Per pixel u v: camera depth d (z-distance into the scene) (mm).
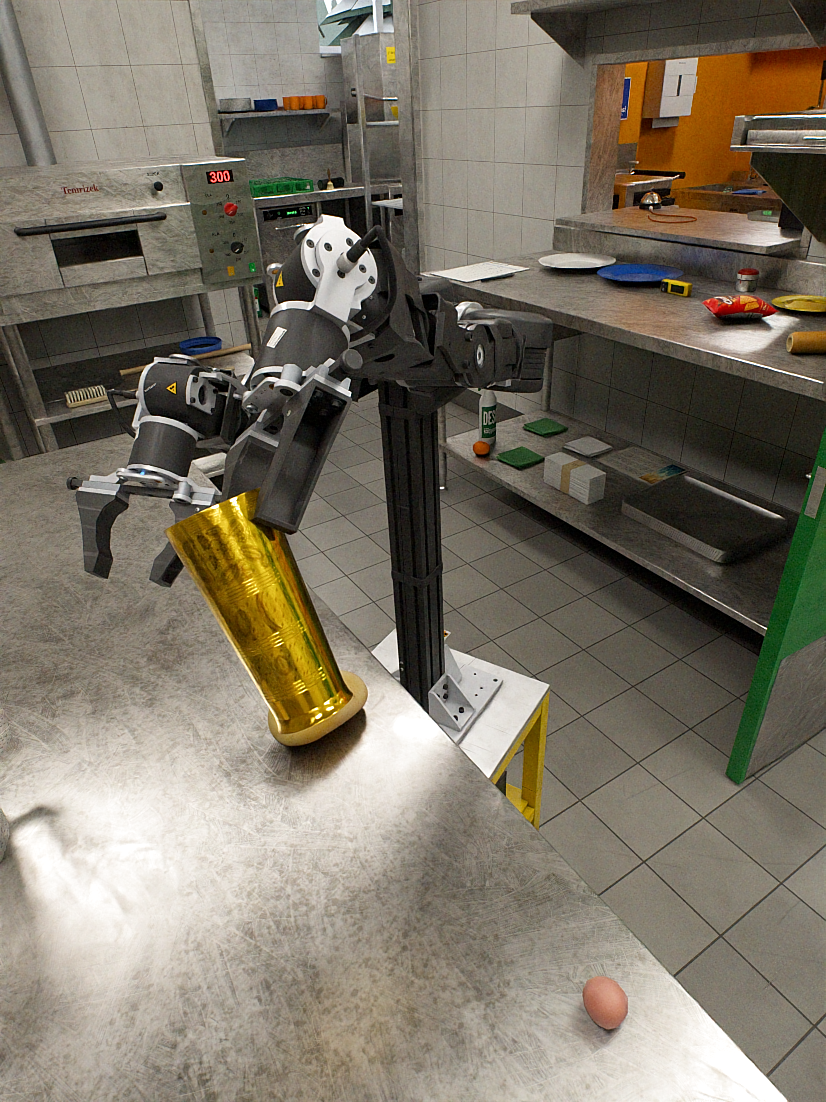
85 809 653
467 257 3460
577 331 2446
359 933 545
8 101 2550
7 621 904
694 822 1644
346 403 409
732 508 2333
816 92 4155
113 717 752
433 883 577
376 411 3924
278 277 497
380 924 550
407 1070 466
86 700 775
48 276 2185
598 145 2650
